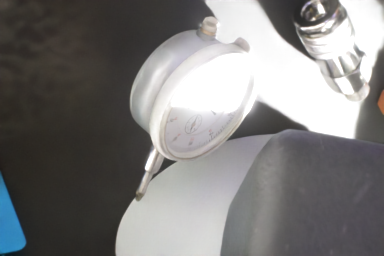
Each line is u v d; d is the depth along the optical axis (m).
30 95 0.366
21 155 0.389
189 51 0.331
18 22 0.338
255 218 0.058
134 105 0.342
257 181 0.059
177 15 0.352
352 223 0.056
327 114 0.409
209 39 0.340
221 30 0.362
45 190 0.408
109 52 0.358
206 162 0.398
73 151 0.394
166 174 0.407
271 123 0.406
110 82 0.370
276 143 0.059
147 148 0.402
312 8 0.353
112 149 0.398
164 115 0.325
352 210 0.057
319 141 0.059
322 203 0.057
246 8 0.356
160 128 0.329
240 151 0.398
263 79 0.386
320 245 0.056
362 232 0.056
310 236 0.056
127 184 0.416
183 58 0.329
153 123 0.329
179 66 0.325
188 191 0.391
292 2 0.358
